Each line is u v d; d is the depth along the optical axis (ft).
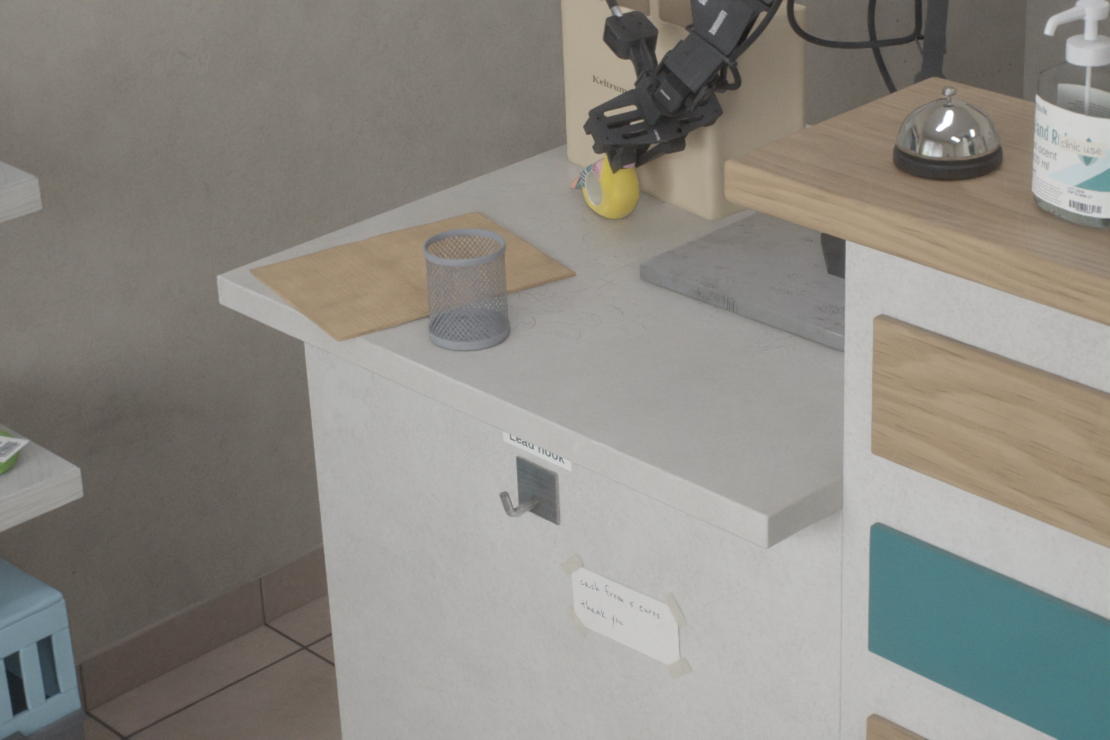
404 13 10.728
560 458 7.978
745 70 8.651
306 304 8.252
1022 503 6.492
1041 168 5.871
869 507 6.987
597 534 7.972
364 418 8.754
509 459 8.191
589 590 8.101
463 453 8.375
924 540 6.868
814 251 8.356
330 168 10.691
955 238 5.837
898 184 6.130
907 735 7.147
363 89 10.690
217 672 10.834
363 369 8.654
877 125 6.520
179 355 10.404
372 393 8.663
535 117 11.490
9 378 9.823
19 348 9.814
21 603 8.816
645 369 7.714
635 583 7.911
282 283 8.423
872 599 7.049
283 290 8.368
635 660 8.050
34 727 8.958
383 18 10.651
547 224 8.838
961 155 6.105
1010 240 5.777
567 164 9.378
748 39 7.861
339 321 8.115
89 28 9.601
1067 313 6.213
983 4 13.728
